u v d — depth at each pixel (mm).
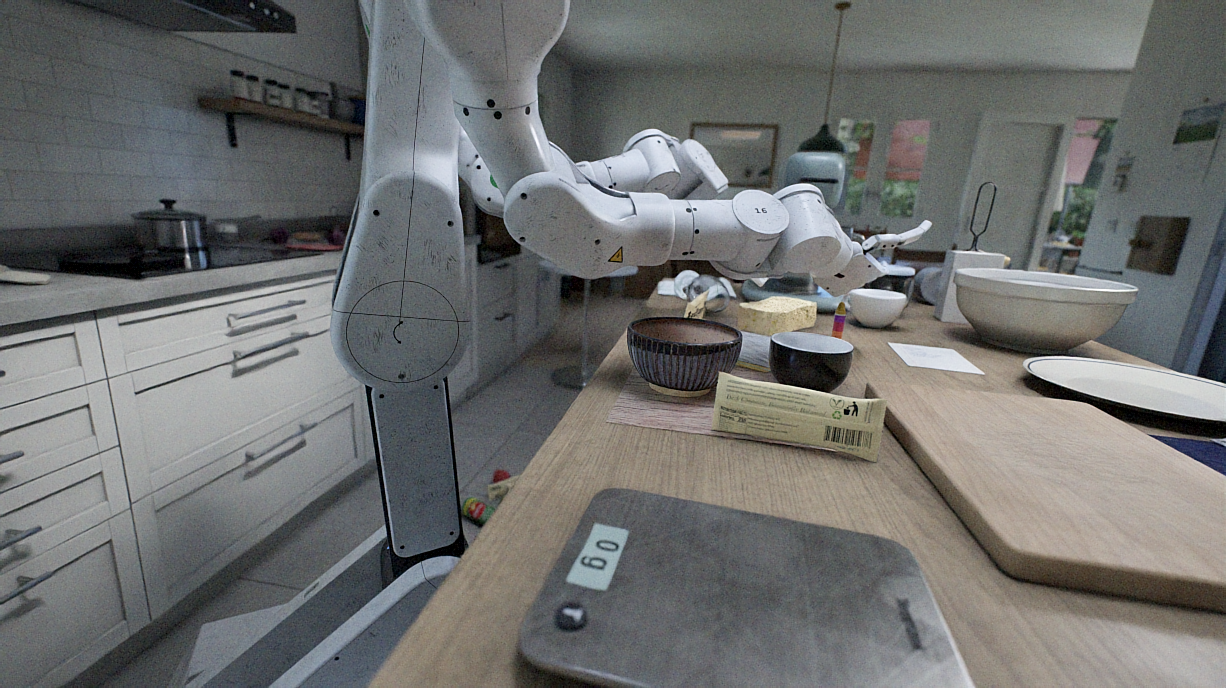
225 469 1456
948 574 373
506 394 3157
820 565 345
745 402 555
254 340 1506
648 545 355
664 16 4279
